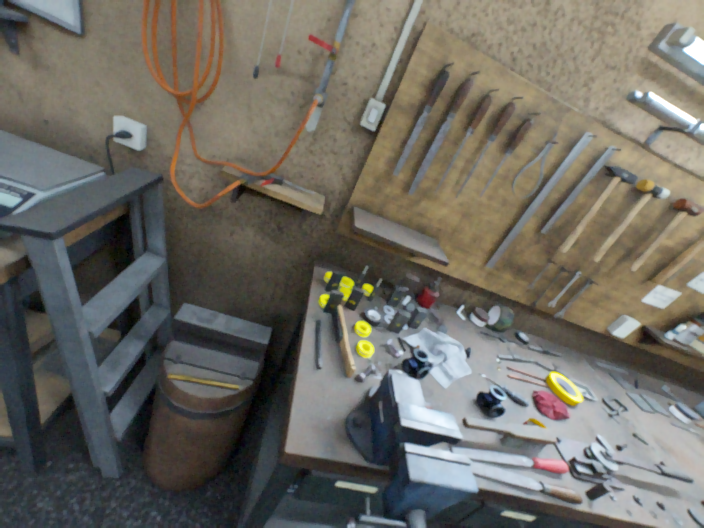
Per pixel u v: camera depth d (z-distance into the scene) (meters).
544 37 0.838
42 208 0.629
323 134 0.952
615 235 1.073
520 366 1.153
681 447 1.168
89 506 1.015
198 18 0.729
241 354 0.983
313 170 1.011
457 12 0.803
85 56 0.832
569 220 1.099
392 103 0.882
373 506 0.733
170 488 1.110
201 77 0.862
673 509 0.880
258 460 1.119
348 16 0.759
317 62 0.851
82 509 1.004
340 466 0.601
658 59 0.878
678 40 0.793
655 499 0.881
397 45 0.826
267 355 1.469
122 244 1.083
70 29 0.791
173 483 1.095
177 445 0.984
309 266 1.209
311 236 1.139
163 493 1.106
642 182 1.007
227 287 1.250
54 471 1.047
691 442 1.230
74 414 1.186
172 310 1.305
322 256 1.187
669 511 0.867
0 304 0.660
